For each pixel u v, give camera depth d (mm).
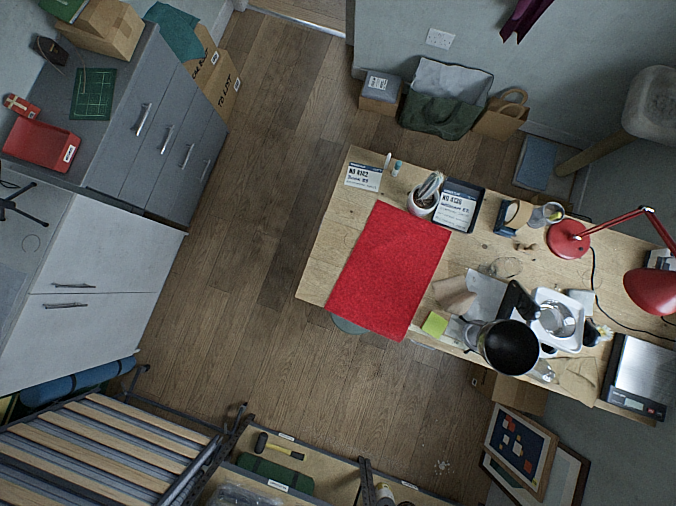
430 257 1064
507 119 1703
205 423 1626
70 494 884
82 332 1304
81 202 1097
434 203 1008
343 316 1046
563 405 1390
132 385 1664
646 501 958
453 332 1035
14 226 1059
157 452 1164
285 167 1906
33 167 1084
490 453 1595
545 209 1051
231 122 1950
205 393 1748
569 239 1038
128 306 1532
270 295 1810
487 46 1453
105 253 1279
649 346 968
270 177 1900
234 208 1880
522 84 1591
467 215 1075
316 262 1074
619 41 1234
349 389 1736
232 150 1926
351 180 1107
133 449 1117
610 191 1561
